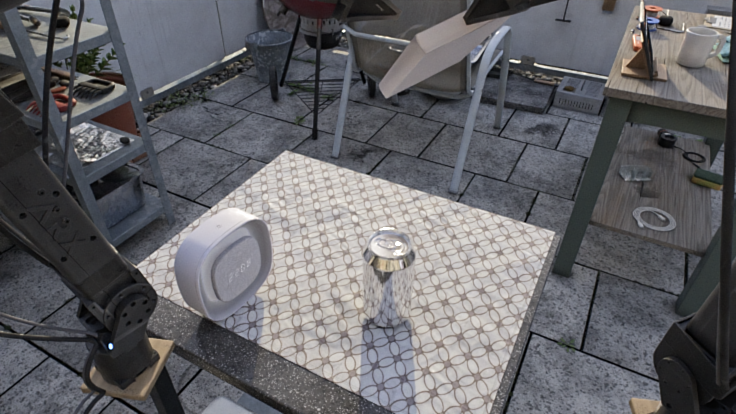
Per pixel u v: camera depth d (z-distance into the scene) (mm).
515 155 2430
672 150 2002
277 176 938
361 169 2330
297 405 565
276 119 2734
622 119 1383
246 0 3253
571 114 2782
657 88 1332
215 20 3065
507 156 2423
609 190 1780
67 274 464
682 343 455
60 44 1434
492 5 512
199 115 2774
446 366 605
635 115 1379
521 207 2094
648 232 1594
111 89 1650
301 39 3683
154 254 766
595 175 1509
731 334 417
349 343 633
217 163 2373
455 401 568
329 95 2990
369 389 581
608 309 1648
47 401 1384
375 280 597
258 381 590
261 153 2447
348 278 724
